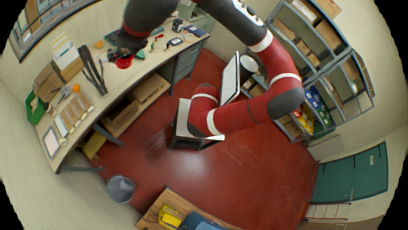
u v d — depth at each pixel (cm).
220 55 228.1
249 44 31.3
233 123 40.4
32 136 30.9
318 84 143.3
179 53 98.4
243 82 50.0
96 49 74.7
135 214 95.8
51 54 40.7
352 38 55.7
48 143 39.7
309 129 166.0
